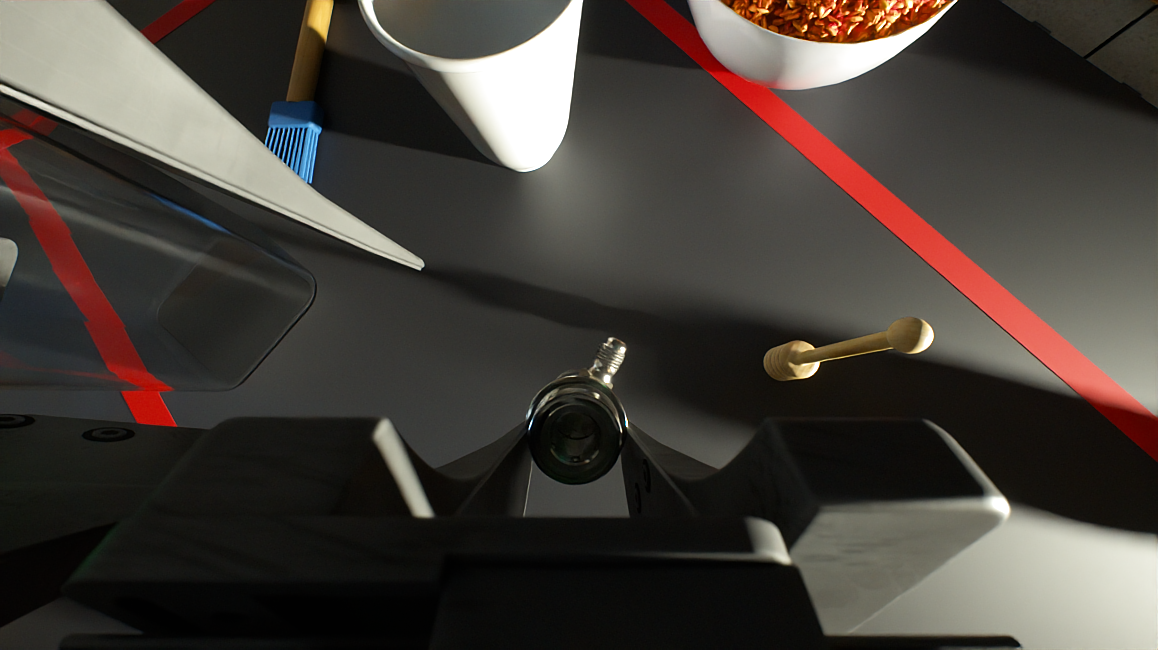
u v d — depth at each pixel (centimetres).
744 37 21.5
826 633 6.1
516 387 24.9
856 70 22.2
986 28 27.8
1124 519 21.4
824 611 5.5
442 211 27.7
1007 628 20.7
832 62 21.2
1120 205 24.7
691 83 28.5
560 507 23.3
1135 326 23.3
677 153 27.4
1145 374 22.7
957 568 21.4
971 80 27.1
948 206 25.4
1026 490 21.9
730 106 27.9
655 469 9.5
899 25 20.7
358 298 26.8
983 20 28.0
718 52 24.0
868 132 26.8
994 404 22.9
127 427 10.1
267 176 7.6
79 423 9.7
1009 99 26.6
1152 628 20.3
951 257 24.8
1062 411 22.6
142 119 5.9
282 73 31.0
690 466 9.3
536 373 25.0
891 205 25.7
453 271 26.8
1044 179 25.4
